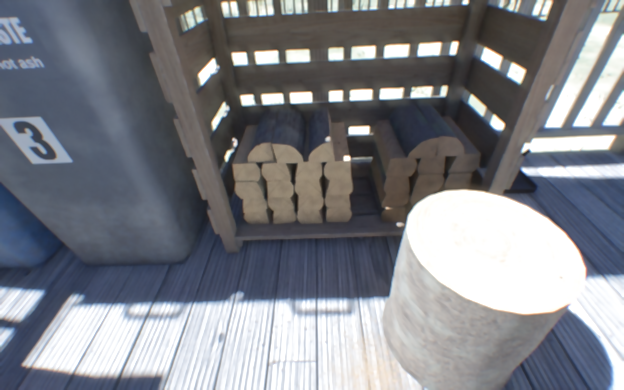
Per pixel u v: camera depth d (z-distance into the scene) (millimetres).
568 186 1234
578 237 1024
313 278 944
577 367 716
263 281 947
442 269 526
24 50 551
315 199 957
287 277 954
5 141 683
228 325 841
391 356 755
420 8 939
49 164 726
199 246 1074
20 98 614
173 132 899
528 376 707
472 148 875
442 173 893
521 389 686
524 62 755
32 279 996
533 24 719
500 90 859
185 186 984
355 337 795
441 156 855
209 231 1131
